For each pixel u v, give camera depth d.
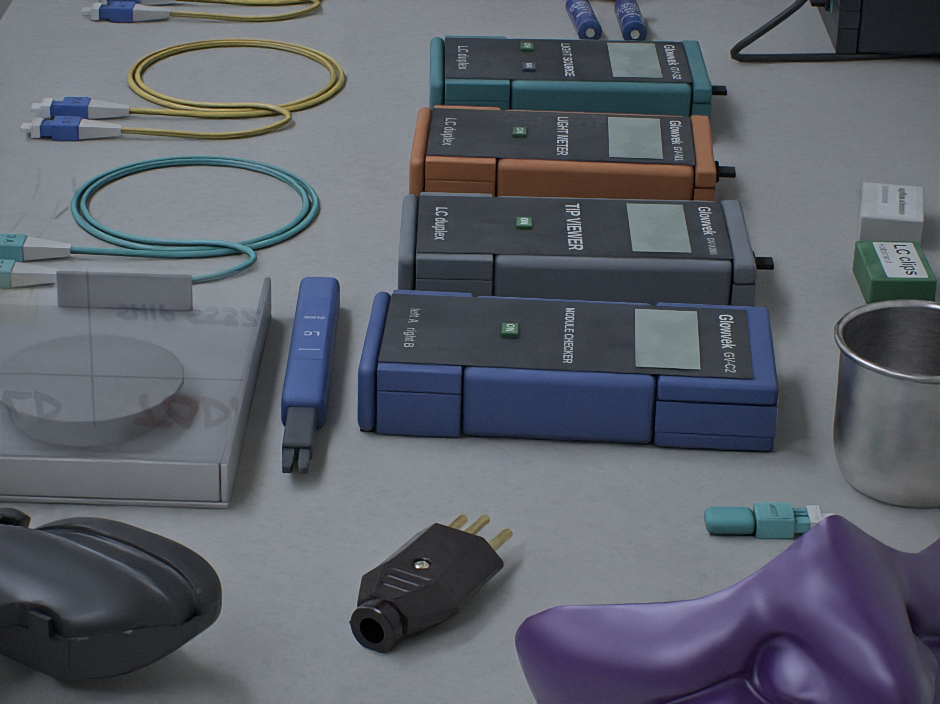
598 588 0.877
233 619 0.853
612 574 0.886
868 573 0.671
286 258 1.130
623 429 0.967
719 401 0.959
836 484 0.950
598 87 1.261
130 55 1.375
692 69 1.285
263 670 0.825
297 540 0.902
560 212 1.106
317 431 0.979
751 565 0.893
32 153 1.239
